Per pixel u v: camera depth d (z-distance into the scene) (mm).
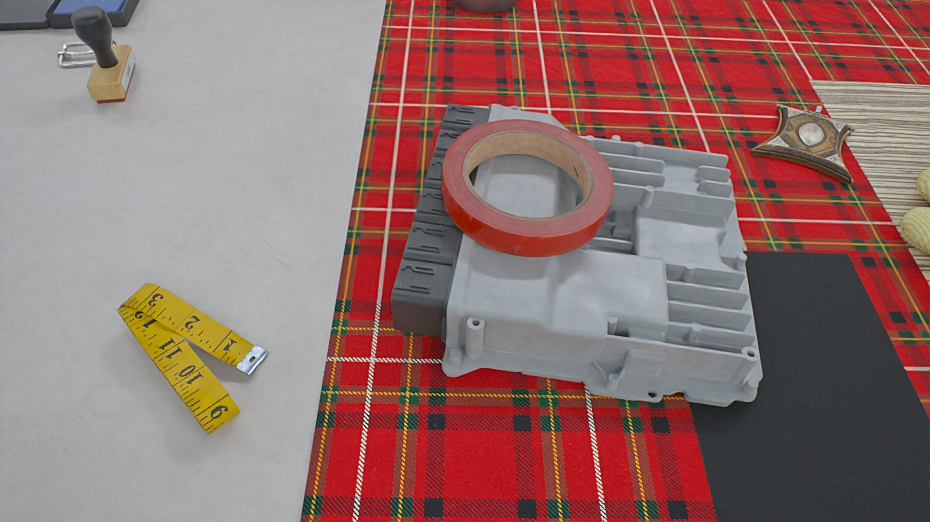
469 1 632
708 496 330
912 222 438
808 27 647
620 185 427
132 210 450
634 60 594
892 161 512
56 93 535
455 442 345
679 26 637
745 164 503
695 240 417
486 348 374
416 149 500
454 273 365
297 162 488
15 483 323
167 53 578
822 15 665
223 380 366
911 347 395
